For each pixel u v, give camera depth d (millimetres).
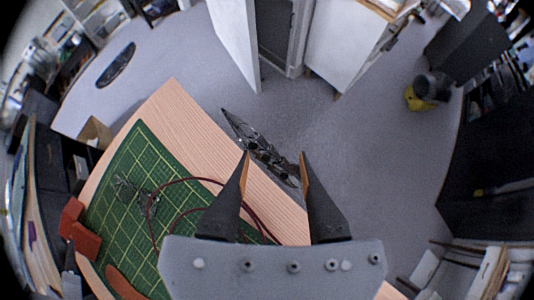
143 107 335
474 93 1090
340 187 1045
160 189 268
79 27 987
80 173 561
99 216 260
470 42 691
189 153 308
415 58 1414
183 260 67
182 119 326
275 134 1130
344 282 60
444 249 876
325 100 1204
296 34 858
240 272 66
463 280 490
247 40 736
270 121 1154
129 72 1304
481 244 526
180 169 298
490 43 504
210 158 307
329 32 746
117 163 296
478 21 456
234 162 305
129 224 263
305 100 1200
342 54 803
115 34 1565
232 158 307
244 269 66
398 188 1039
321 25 743
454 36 844
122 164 296
